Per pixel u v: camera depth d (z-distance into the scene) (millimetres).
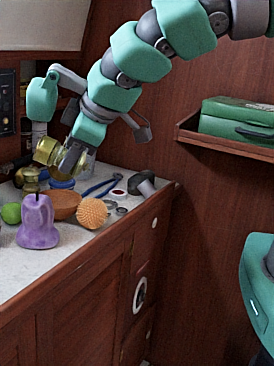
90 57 1265
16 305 601
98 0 1183
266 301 704
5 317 582
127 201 1080
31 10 984
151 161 1283
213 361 1433
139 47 471
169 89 1170
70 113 580
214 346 1407
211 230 1258
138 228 1044
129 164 1329
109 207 1012
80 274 772
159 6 465
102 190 1136
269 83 1024
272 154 870
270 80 1020
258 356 905
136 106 1243
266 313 697
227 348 1381
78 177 1215
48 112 564
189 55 486
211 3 441
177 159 1234
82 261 767
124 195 1083
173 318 1458
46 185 1128
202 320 1395
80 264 762
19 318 616
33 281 646
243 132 898
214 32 466
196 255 1317
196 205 1255
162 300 1455
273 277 768
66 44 1186
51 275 674
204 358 1450
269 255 789
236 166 1147
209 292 1340
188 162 1219
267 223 1157
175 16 443
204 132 979
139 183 1111
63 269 707
